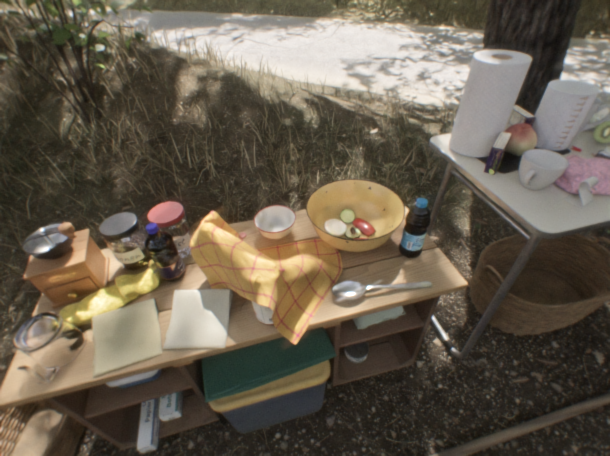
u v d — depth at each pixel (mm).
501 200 734
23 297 1374
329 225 885
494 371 1118
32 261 714
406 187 1778
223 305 714
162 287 787
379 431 1003
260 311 660
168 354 658
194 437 1011
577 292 1331
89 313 711
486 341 1204
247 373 858
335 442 985
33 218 1473
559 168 687
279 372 857
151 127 1630
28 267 701
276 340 929
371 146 1903
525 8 1686
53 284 719
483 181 788
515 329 1179
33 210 1466
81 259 712
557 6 1628
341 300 737
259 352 902
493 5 1827
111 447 1003
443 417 1024
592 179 678
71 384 621
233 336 682
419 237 768
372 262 823
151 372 827
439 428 1002
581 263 1307
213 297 721
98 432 878
